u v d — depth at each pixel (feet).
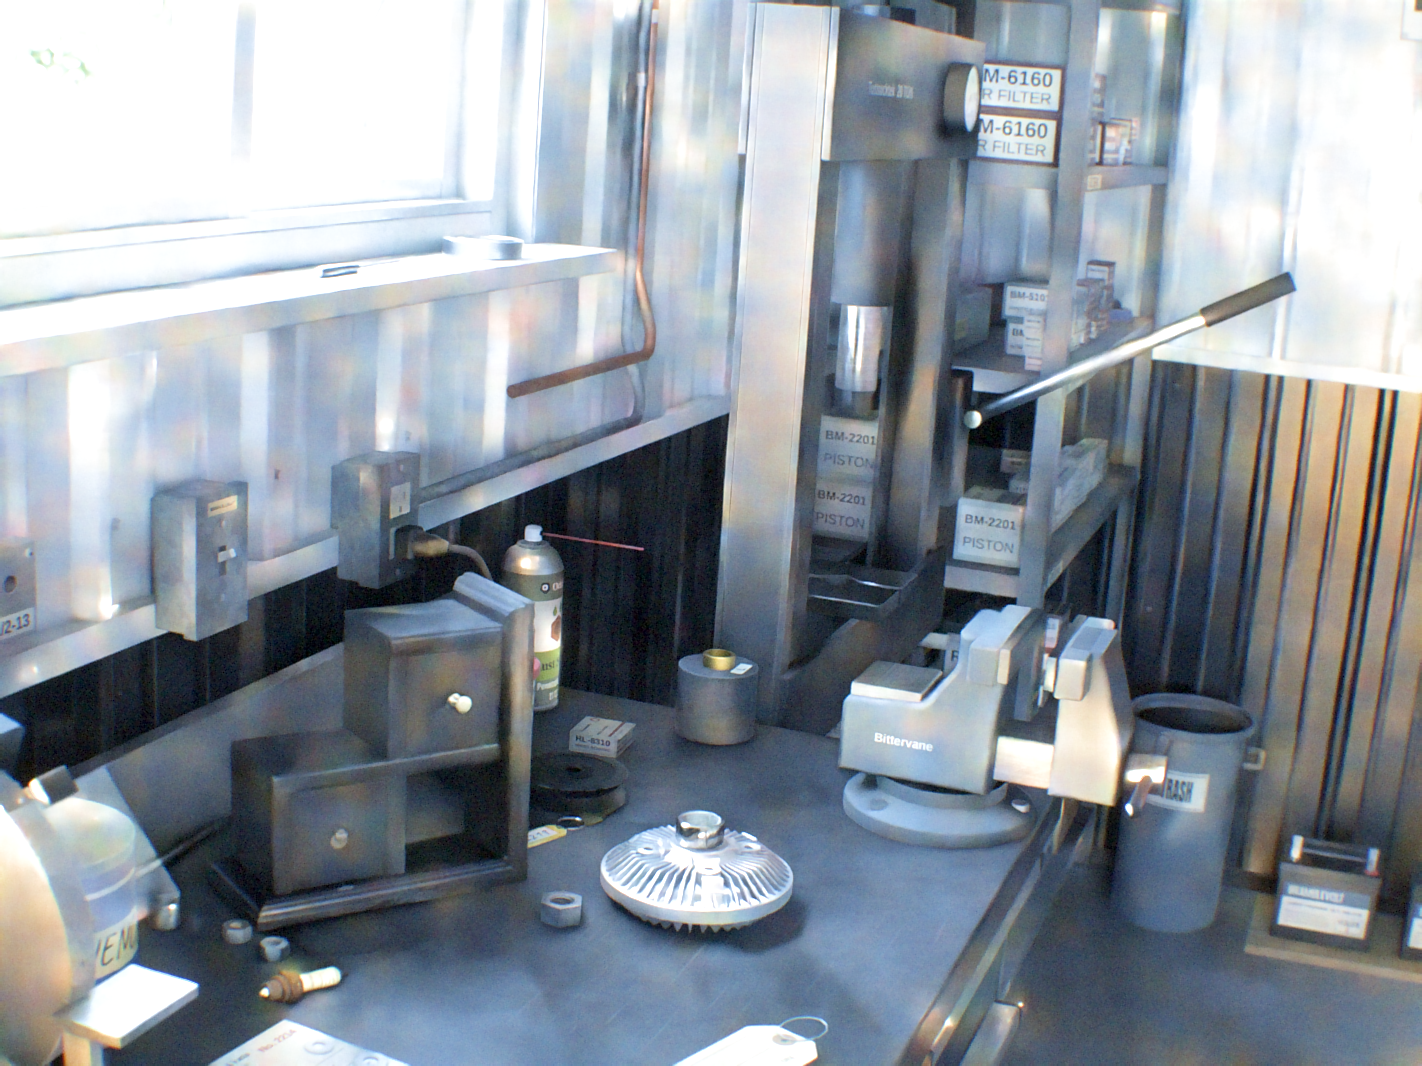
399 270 5.452
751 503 6.212
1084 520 10.347
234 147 5.030
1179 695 12.077
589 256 6.363
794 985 4.386
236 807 4.680
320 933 4.480
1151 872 11.617
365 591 5.967
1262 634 12.105
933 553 8.100
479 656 4.722
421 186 6.283
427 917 4.618
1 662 4.238
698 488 8.750
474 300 6.389
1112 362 7.954
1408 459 11.546
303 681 5.436
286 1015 4.060
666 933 4.626
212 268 4.995
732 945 4.582
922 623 7.997
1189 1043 10.189
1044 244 12.171
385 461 5.582
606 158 7.094
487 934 4.550
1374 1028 10.405
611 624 7.975
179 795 4.903
